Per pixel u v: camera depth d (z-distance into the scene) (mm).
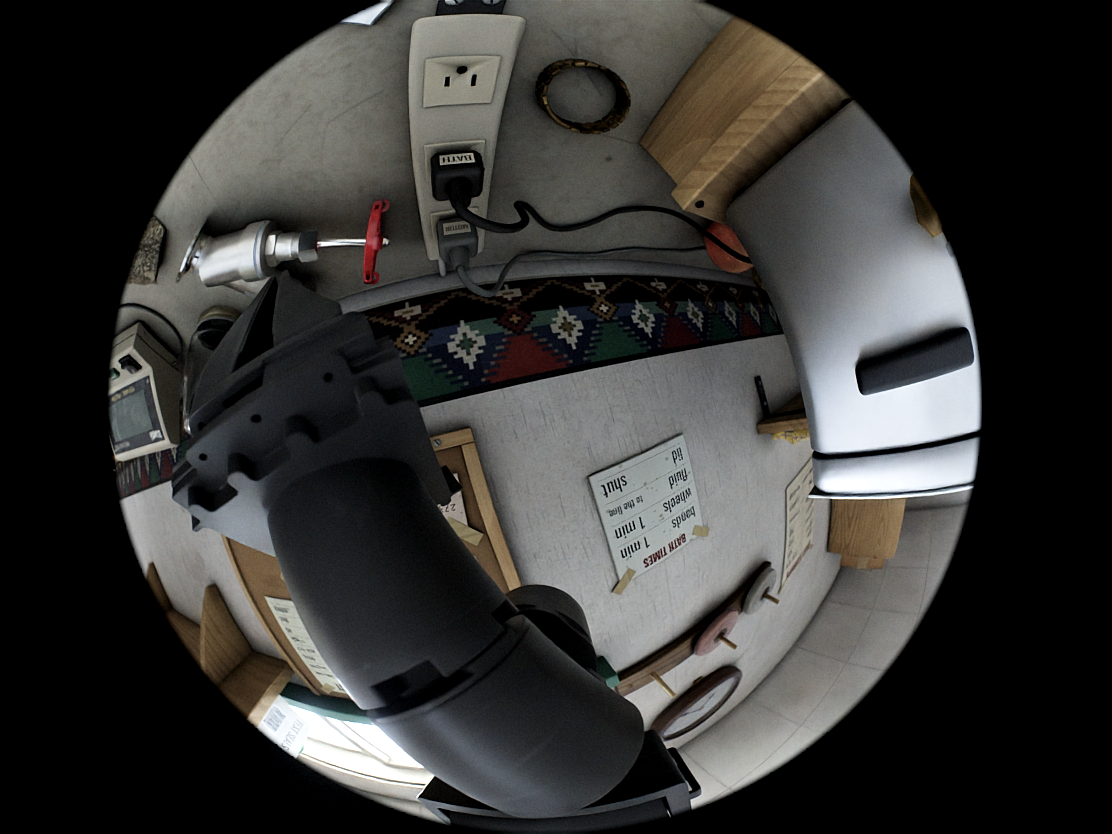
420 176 107
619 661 231
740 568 305
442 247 147
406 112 70
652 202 209
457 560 52
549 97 85
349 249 164
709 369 340
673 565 274
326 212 114
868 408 58
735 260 232
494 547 215
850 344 63
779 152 54
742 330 387
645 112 97
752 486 333
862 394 58
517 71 61
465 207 98
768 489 347
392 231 170
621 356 300
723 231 219
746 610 260
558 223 228
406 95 57
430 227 155
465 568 52
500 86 60
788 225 73
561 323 287
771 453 361
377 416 52
